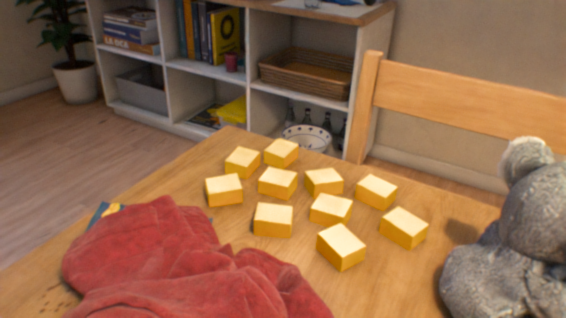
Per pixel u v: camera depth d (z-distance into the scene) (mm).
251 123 2023
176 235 509
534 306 403
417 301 488
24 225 1680
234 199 629
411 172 2107
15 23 2540
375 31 1677
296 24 2093
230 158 694
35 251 536
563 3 1547
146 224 498
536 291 399
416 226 564
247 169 681
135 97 2418
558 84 1668
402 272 526
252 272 429
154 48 2166
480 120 732
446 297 460
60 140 2260
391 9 1764
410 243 553
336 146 2147
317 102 1773
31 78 2720
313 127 2135
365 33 1576
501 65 1739
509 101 699
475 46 1756
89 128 2385
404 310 477
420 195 666
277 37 2008
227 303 374
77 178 1967
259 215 569
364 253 536
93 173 2006
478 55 1766
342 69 2077
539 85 1703
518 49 1683
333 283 507
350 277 516
